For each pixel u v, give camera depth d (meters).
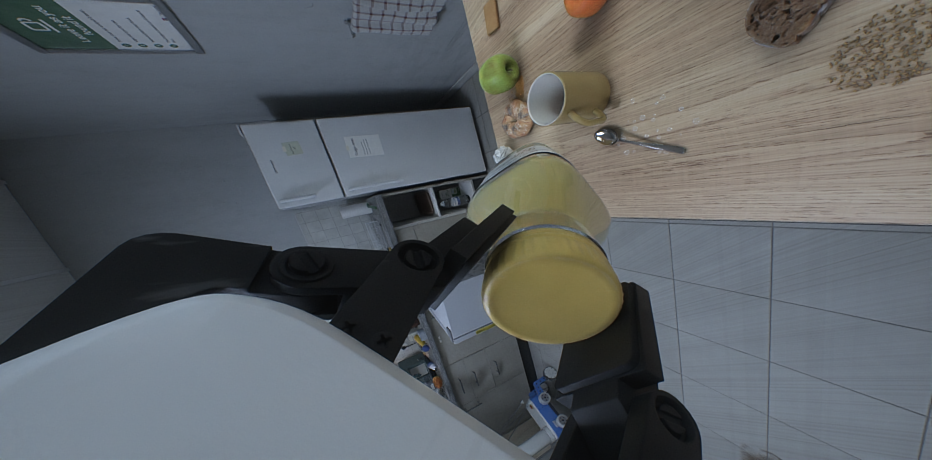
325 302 0.060
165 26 0.952
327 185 1.682
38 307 1.453
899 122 0.224
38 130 1.494
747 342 1.042
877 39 0.220
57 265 1.628
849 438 0.888
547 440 2.102
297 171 1.606
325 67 1.443
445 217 2.114
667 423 0.055
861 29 0.224
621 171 0.447
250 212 2.037
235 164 1.965
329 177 1.682
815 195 0.277
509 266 0.074
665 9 0.326
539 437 2.115
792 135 0.276
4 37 0.873
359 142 1.728
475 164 2.095
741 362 1.087
